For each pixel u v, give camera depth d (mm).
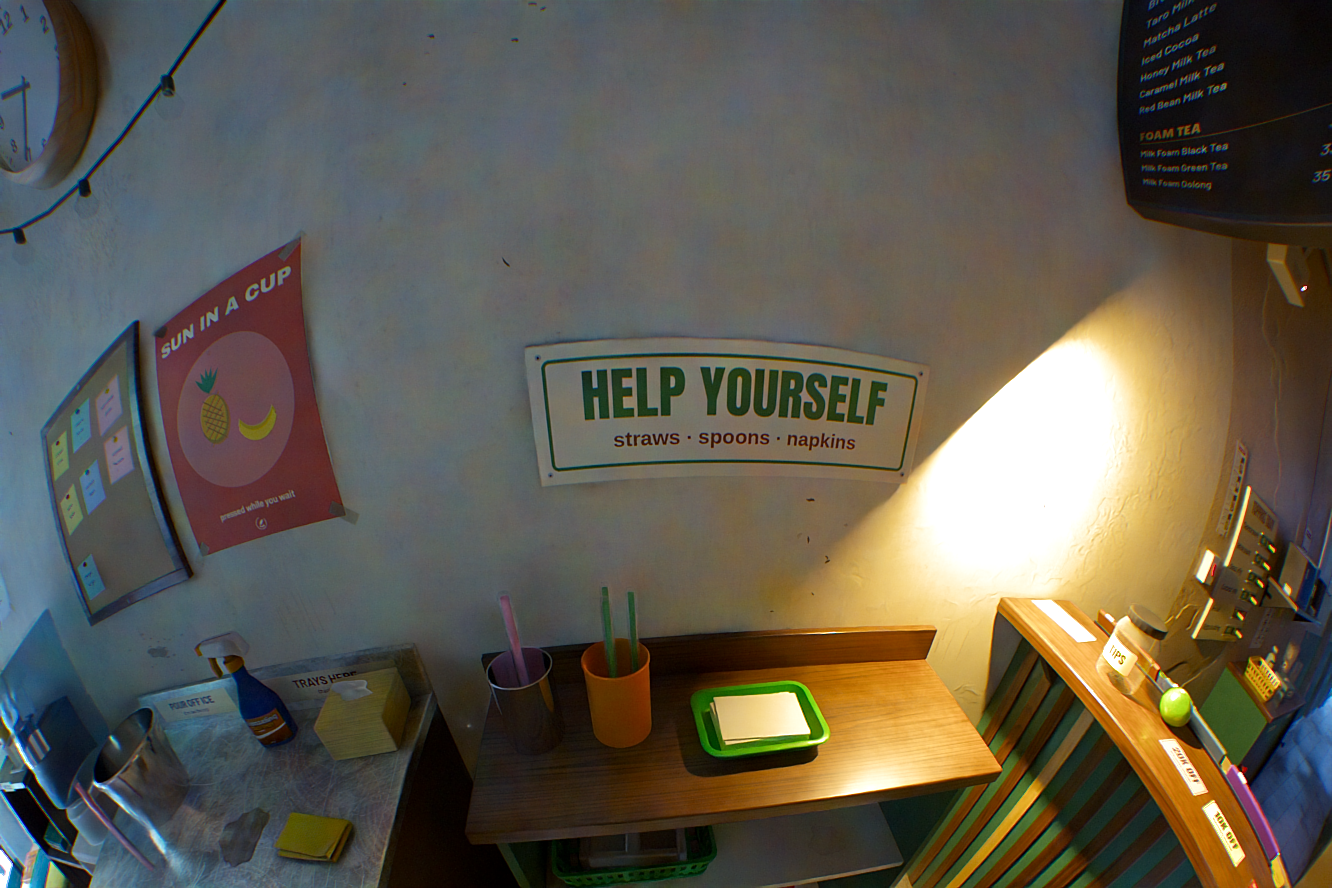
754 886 893
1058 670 658
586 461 555
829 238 374
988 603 794
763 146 277
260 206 169
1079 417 525
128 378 241
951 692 956
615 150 278
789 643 792
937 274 396
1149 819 556
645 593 718
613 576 691
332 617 658
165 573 504
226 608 597
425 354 431
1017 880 897
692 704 719
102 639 537
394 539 593
